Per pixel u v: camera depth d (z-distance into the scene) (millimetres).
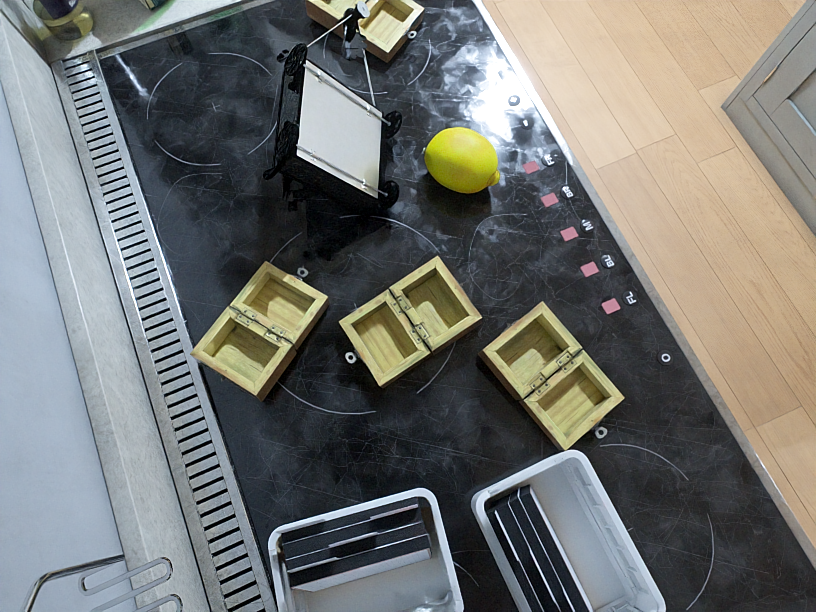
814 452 1506
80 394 545
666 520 606
